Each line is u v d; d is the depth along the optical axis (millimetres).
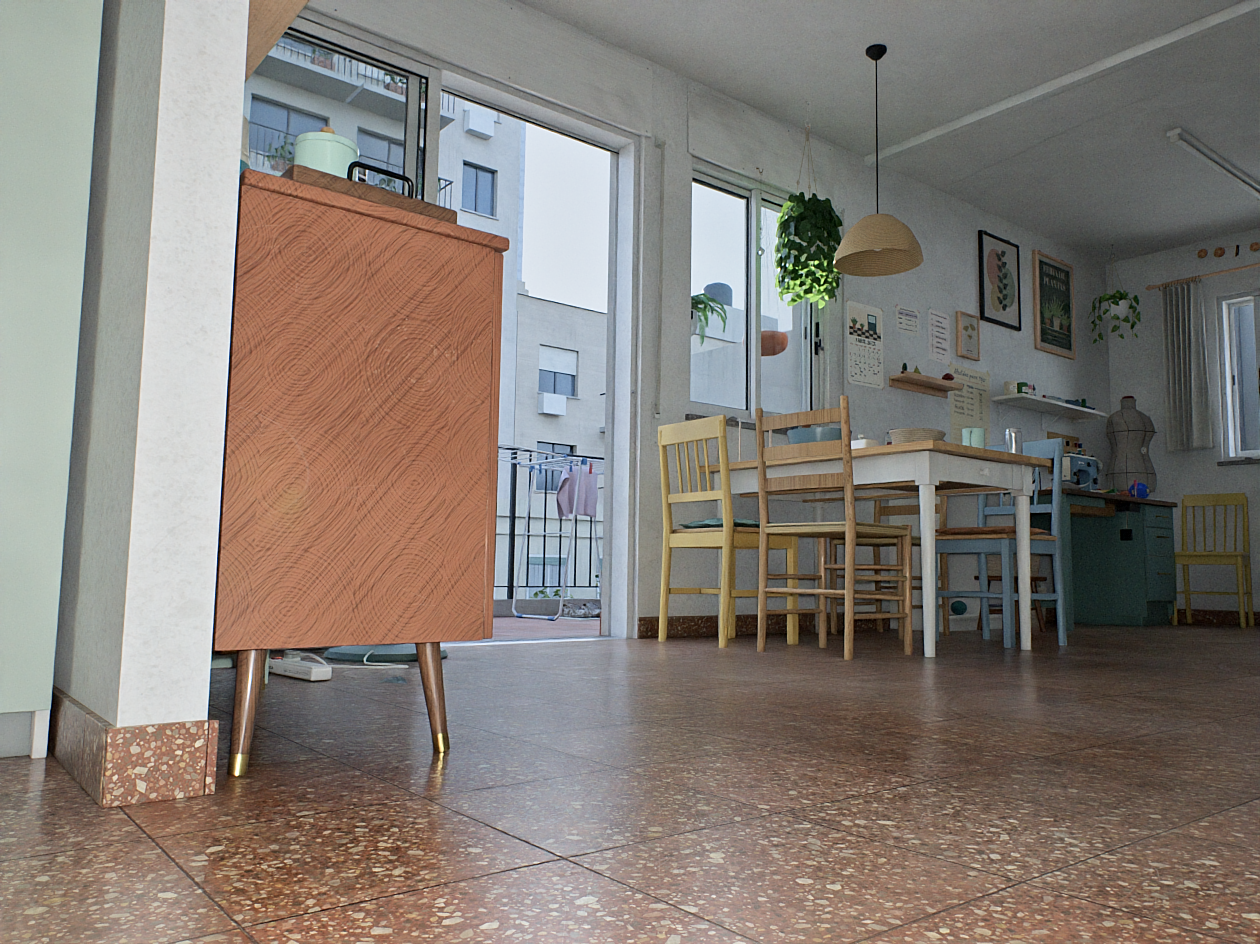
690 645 3638
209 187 1229
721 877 881
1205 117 4688
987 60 4195
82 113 1450
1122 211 5897
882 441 5104
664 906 802
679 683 2398
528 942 721
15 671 1347
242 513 1265
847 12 3852
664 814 1105
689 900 818
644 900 816
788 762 1420
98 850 937
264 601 1275
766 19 3908
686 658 3091
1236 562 5741
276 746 1485
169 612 1165
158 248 1186
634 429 4071
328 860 914
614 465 4119
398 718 1776
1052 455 4105
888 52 4141
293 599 1299
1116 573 5813
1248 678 2759
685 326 4261
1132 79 4340
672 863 920
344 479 1356
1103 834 1052
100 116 1563
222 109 1247
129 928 739
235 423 1268
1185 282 6364
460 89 3756
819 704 2054
